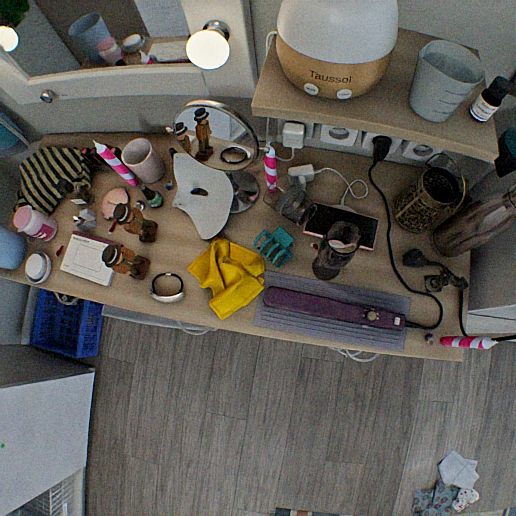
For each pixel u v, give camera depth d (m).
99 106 0.600
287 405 1.292
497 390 1.289
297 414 1.284
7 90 0.469
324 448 1.251
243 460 1.240
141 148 0.627
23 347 1.218
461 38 0.327
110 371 1.313
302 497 1.203
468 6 0.275
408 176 0.676
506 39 0.301
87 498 1.174
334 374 1.318
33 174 0.650
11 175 1.062
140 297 0.622
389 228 0.645
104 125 0.681
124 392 1.295
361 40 0.223
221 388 1.306
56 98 0.514
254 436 1.263
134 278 0.630
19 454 0.736
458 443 1.242
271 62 0.320
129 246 0.644
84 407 1.149
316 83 0.277
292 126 0.532
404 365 1.323
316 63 0.252
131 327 1.356
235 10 0.322
